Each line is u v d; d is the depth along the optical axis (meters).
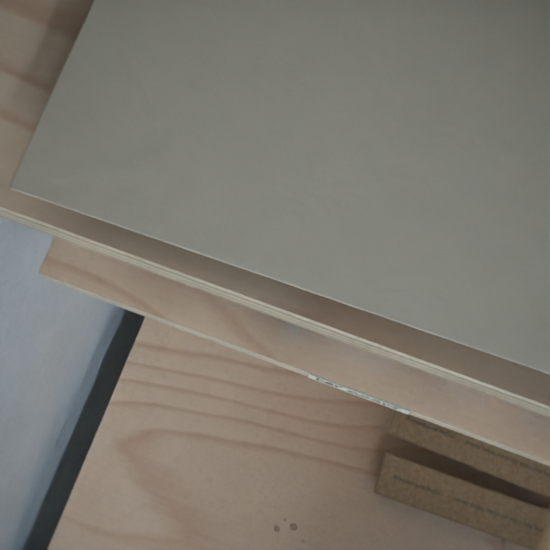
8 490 1.135
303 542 1.199
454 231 0.407
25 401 1.079
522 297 0.399
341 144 0.417
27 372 1.050
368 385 0.786
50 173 0.415
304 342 0.796
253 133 0.419
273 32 0.431
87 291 0.810
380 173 0.414
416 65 0.427
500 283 0.401
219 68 0.427
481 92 0.423
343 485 1.216
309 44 0.430
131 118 0.421
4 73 0.465
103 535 1.203
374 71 0.426
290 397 1.245
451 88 0.424
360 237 0.406
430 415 0.780
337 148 0.417
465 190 0.411
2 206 0.447
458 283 0.401
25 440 1.131
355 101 0.422
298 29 0.432
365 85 0.424
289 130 0.419
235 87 0.425
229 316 0.802
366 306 0.399
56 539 1.202
